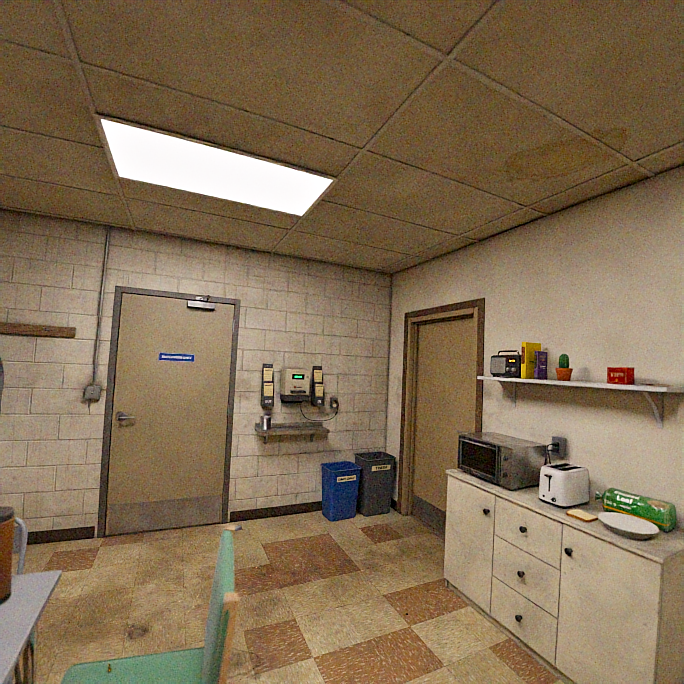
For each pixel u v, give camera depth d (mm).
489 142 1595
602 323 1944
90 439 2755
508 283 2556
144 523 2886
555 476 1803
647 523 1505
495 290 2662
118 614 1923
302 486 3481
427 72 1224
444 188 2042
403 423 3608
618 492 1687
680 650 1350
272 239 3059
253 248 3312
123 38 1121
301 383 3322
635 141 1500
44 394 2635
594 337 1979
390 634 1902
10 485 2517
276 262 3460
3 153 1812
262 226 2769
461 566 2217
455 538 2286
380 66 1210
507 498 1939
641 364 1753
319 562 2605
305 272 3585
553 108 1351
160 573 2344
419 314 3491
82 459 2722
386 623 1989
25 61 1208
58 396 2674
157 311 2999
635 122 1384
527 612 1773
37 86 1333
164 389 2998
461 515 2256
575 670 1522
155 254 3007
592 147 1571
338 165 1860
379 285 3949
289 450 3440
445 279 3191
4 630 884
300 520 3305
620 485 1796
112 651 1663
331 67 1225
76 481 2698
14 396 2554
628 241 1842
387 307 3982
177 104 1437
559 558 1652
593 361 1975
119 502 2818
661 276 1695
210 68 1246
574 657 1534
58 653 1614
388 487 3557
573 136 1507
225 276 3249
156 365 2979
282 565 2540
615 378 1727
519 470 2030
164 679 1051
